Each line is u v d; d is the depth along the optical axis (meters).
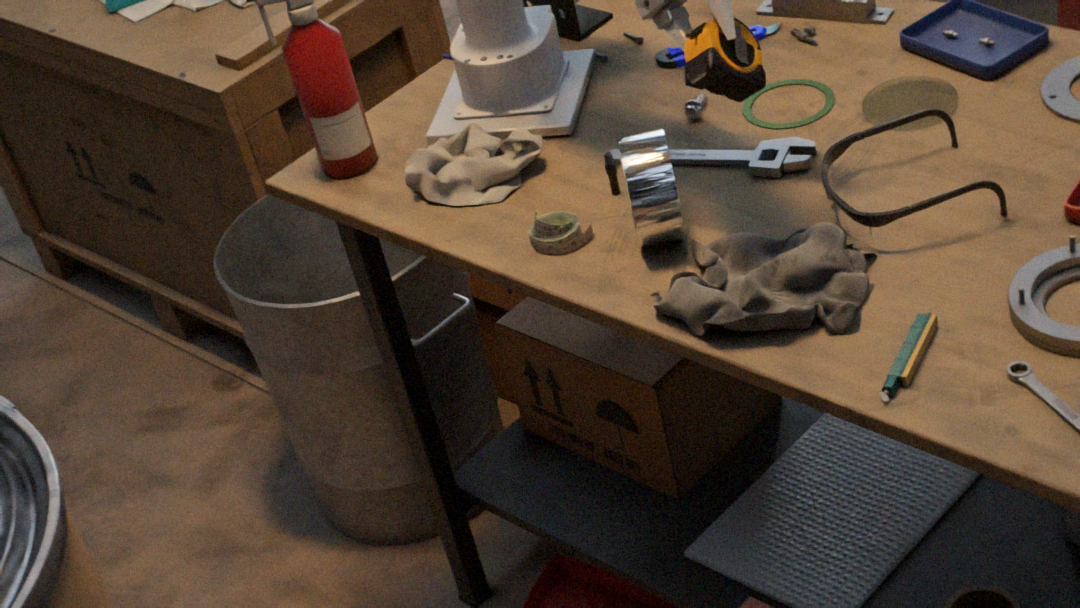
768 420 2.516
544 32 2.176
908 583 2.219
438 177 2.106
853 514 2.323
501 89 2.159
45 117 3.256
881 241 1.852
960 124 1.998
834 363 1.710
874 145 2.000
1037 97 2.011
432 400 2.643
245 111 2.741
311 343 2.531
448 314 2.608
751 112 2.105
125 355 3.366
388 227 2.067
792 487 2.387
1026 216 1.837
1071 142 1.927
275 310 2.506
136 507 2.996
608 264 1.918
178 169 2.995
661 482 2.428
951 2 2.182
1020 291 1.682
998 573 2.203
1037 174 1.892
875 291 1.787
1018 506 2.287
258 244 2.750
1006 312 1.720
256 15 2.886
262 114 2.767
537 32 2.179
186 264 3.201
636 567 2.336
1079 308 1.703
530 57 2.148
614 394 2.382
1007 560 2.217
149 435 3.150
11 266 3.713
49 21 3.031
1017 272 1.732
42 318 3.528
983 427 1.598
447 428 2.688
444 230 2.038
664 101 2.170
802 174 1.982
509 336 2.484
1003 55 2.092
